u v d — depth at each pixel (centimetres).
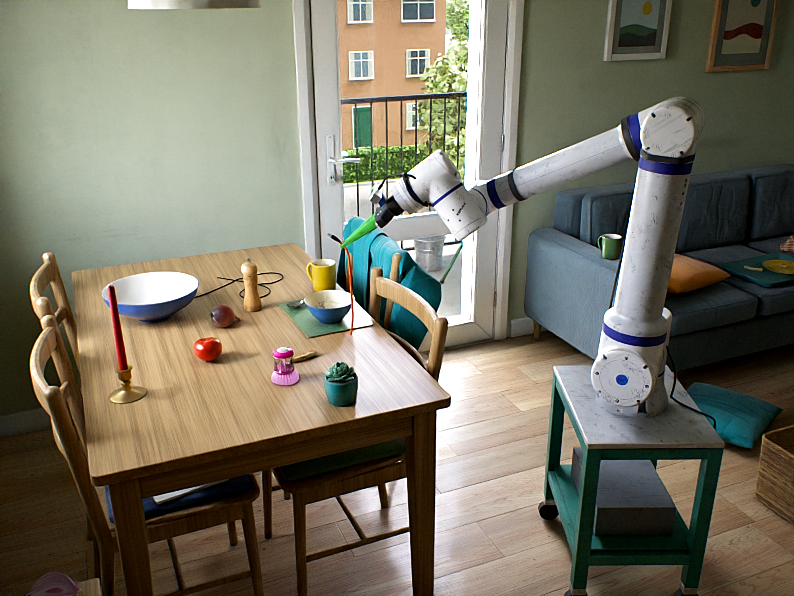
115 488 163.5
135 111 289.9
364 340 219.2
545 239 365.1
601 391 193.1
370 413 180.8
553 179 198.4
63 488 278.6
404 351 212.3
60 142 283.3
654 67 377.7
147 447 167.8
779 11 396.8
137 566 172.3
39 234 291.4
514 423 319.1
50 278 251.7
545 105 360.5
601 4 353.6
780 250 390.8
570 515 228.1
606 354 189.3
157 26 282.7
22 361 305.4
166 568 239.4
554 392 240.6
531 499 270.9
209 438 171.0
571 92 363.7
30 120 276.8
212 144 305.5
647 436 202.2
